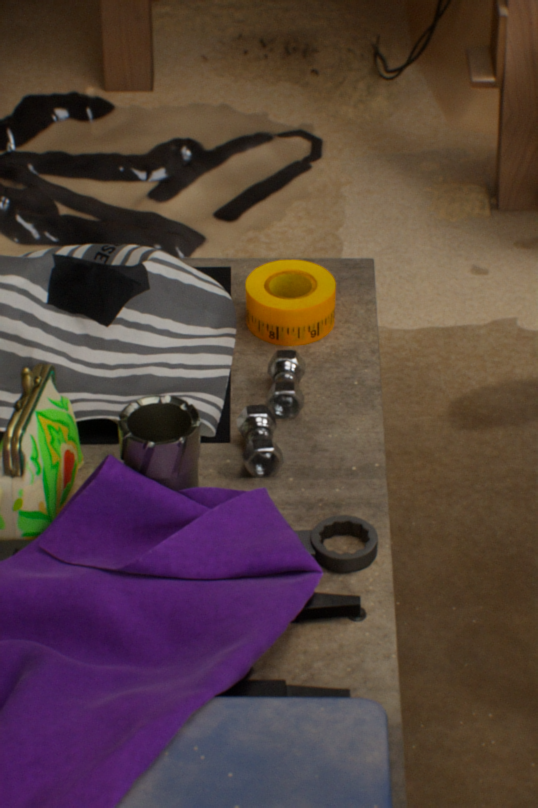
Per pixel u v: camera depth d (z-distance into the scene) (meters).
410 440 2.735
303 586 1.209
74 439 1.306
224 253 3.100
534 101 3.118
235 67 3.569
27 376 1.250
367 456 1.347
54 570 1.239
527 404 2.797
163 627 1.201
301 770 1.069
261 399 1.397
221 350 1.432
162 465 1.240
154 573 1.221
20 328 1.412
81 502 1.257
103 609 1.202
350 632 1.215
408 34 3.668
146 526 1.256
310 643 1.207
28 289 1.425
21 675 1.152
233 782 1.062
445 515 2.612
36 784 1.079
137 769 1.060
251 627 1.173
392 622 1.221
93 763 1.068
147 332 1.437
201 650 1.177
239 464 1.341
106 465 1.237
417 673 2.387
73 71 3.562
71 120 3.387
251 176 3.270
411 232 3.145
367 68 3.535
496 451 2.716
